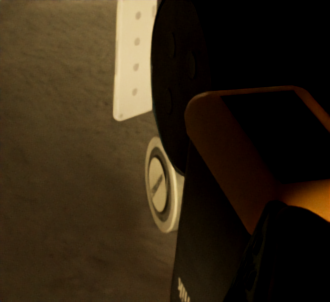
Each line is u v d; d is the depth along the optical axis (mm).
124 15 751
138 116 1057
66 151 974
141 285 778
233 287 143
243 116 298
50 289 767
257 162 278
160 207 715
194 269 319
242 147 284
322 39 423
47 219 857
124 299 761
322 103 424
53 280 778
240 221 277
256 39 414
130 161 963
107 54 1197
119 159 965
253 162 278
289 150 284
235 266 284
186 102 439
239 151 283
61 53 1193
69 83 1119
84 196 896
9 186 901
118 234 840
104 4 1350
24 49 1201
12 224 846
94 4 1346
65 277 783
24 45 1213
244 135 289
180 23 437
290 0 432
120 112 789
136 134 1018
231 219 283
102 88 1114
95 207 880
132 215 870
